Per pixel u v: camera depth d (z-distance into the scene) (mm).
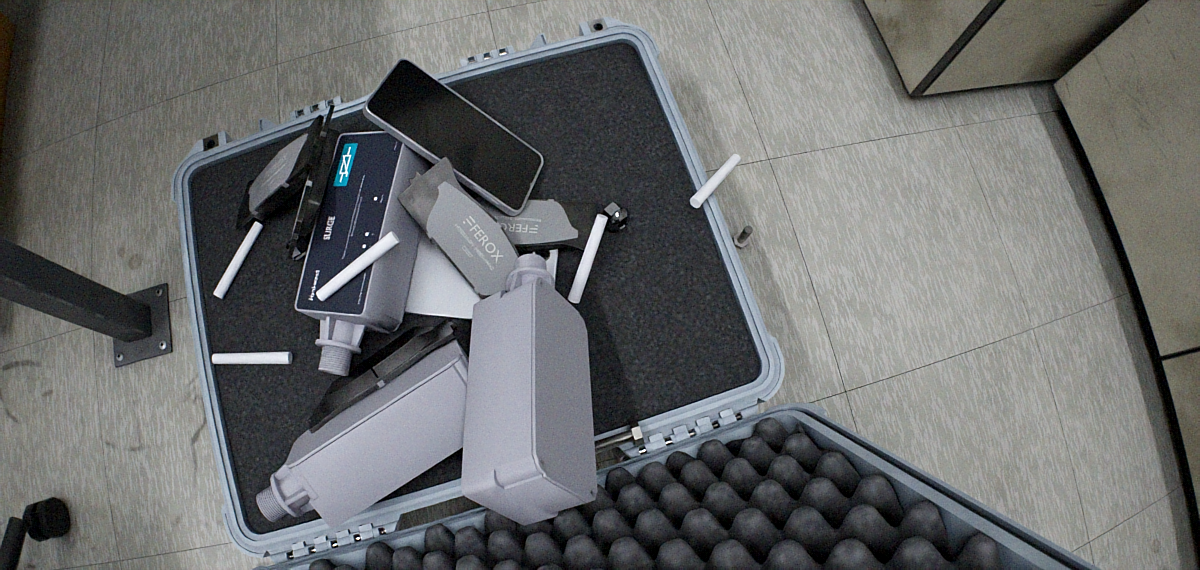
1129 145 688
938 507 331
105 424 668
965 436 728
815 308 756
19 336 683
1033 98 862
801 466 459
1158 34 591
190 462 667
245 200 573
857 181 801
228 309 561
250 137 594
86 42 796
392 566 455
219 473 518
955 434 728
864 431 723
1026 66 776
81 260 714
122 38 799
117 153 754
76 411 668
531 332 454
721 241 598
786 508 404
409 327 568
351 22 818
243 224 562
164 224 734
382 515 521
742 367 577
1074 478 722
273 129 598
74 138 756
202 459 669
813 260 771
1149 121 645
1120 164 711
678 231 605
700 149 797
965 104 846
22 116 760
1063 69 808
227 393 543
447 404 476
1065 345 766
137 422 672
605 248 597
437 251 578
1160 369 757
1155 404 754
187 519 650
